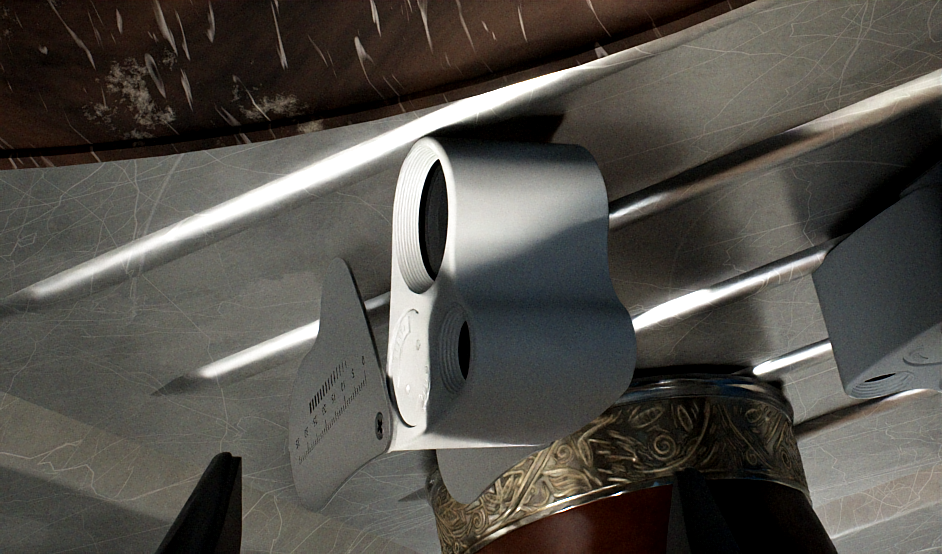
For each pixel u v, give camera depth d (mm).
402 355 243
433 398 230
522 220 233
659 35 184
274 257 268
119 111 180
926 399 387
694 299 314
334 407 263
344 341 261
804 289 325
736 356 346
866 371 296
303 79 184
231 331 287
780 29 243
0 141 178
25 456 299
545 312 226
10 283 257
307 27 184
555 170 239
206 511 178
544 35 184
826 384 372
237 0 184
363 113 186
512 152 238
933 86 263
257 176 246
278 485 353
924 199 289
